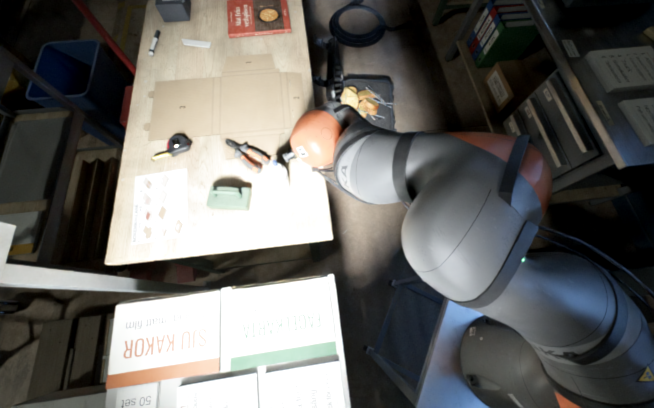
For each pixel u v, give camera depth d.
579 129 1.206
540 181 0.302
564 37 1.258
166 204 0.880
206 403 0.708
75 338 1.369
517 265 0.297
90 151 1.657
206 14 1.194
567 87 1.274
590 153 1.188
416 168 0.402
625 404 0.317
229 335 0.787
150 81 1.055
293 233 0.857
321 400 0.717
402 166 0.402
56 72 1.581
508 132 1.650
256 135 0.978
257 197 0.897
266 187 0.910
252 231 0.856
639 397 0.312
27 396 1.261
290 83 1.070
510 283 0.302
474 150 0.341
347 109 0.595
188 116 0.999
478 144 0.347
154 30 1.152
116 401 0.717
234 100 1.030
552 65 2.006
